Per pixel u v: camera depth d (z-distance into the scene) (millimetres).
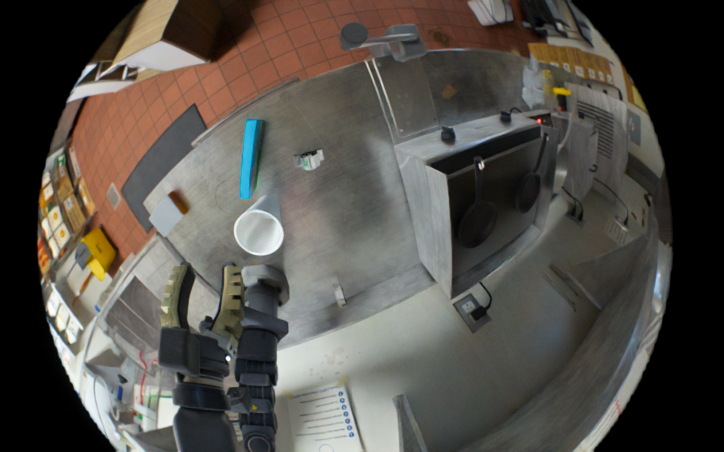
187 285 134
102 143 456
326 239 517
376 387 419
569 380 127
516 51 884
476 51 302
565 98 388
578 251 390
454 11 685
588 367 95
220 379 91
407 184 446
